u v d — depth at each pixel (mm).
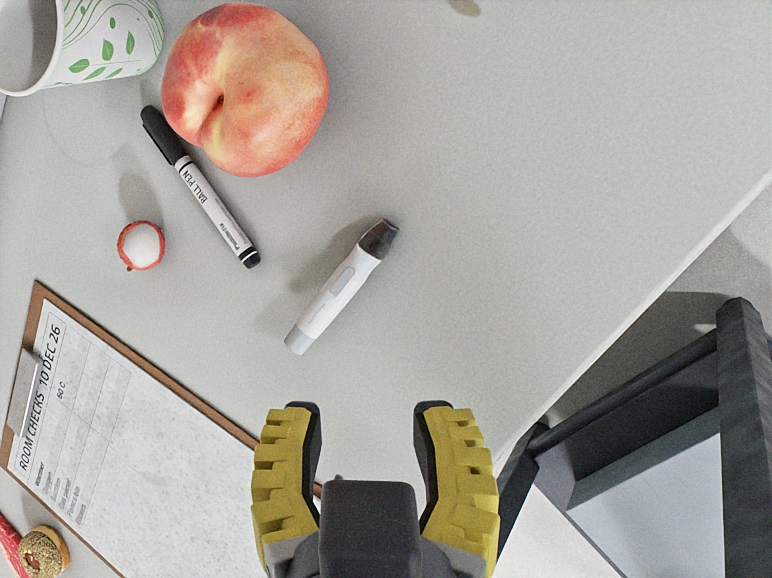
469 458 221
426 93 361
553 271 348
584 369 354
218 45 344
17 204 584
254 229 448
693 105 296
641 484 927
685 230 310
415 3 352
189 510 554
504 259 360
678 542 920
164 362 531
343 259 416
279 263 444
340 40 380
